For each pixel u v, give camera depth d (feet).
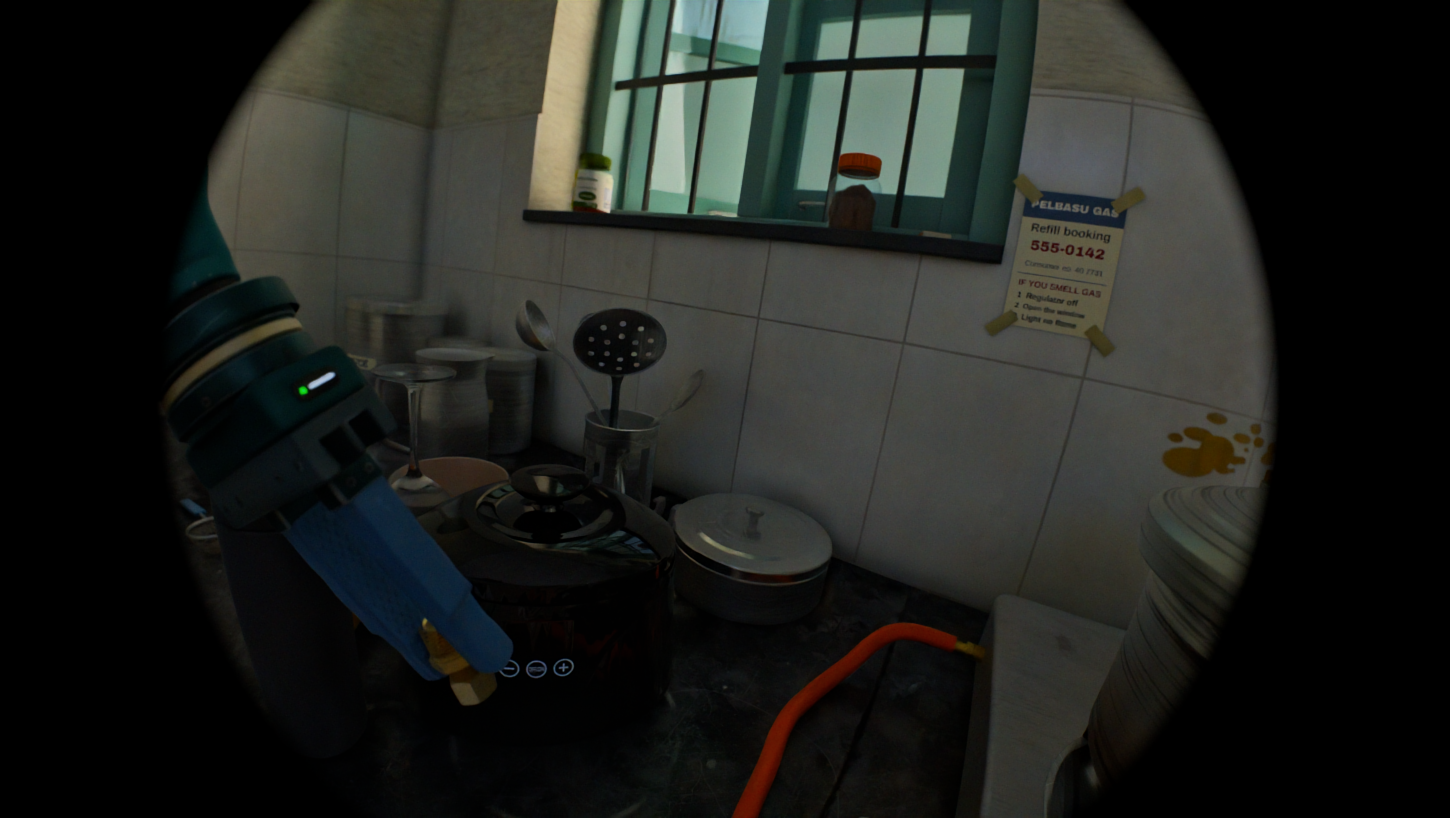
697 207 3.416
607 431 2.097
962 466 1.873
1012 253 1.711
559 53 2.835
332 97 2.780
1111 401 1.594
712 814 0.959
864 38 2.480
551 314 2.926
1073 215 1.590
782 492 2.275
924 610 1.843
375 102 3.032
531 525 1.151
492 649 0.650
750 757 1.120
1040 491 1.738
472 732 1.008
